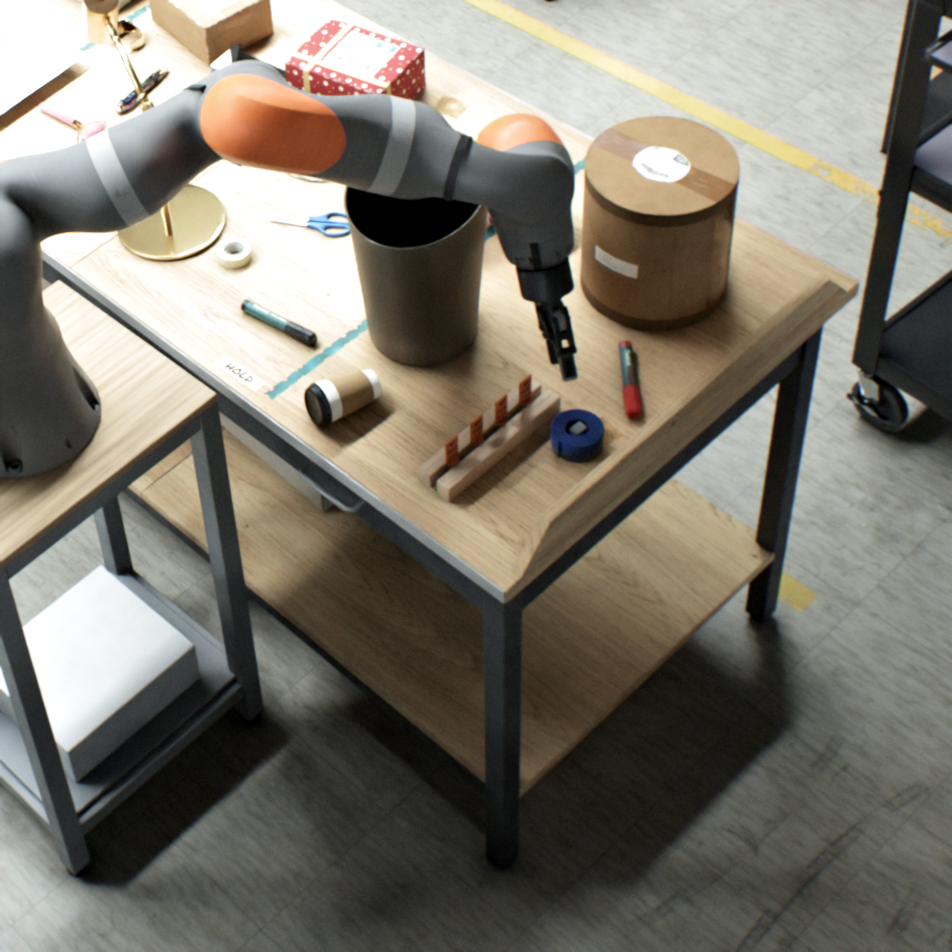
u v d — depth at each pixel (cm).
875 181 426.2
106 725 328.2
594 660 324.3
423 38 486.5
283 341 300.4
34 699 297.5
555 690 321.3
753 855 318.7
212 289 311.1
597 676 322.0
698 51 466.8
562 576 337.4
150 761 333.0
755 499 369.9
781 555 337.4
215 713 339.3
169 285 313.3
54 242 324.9
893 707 334.1
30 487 283.6
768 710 337.3
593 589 334.5
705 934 310.4
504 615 272.0
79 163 261.2
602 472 264.1
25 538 276.8
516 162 256.4
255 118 252.1
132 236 321.6
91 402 292.4
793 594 353.4
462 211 291.4
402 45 334.5
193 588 374.9
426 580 341.1
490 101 333.9
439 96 337.0
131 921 327.0
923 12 312.1
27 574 383.5
